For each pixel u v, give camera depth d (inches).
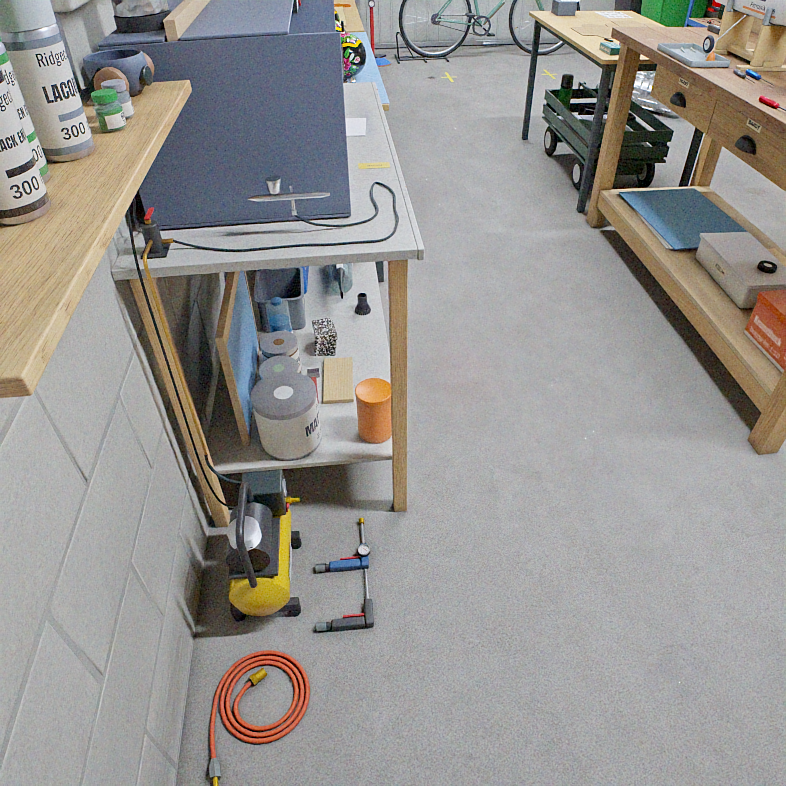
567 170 141.36
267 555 52.97
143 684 43.89
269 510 56.30
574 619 58.63
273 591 54.64
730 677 53.85
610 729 50.92
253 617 59.34
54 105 27.43
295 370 67.75
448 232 118.54
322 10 55.24
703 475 71.84
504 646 56.77
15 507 29.38
